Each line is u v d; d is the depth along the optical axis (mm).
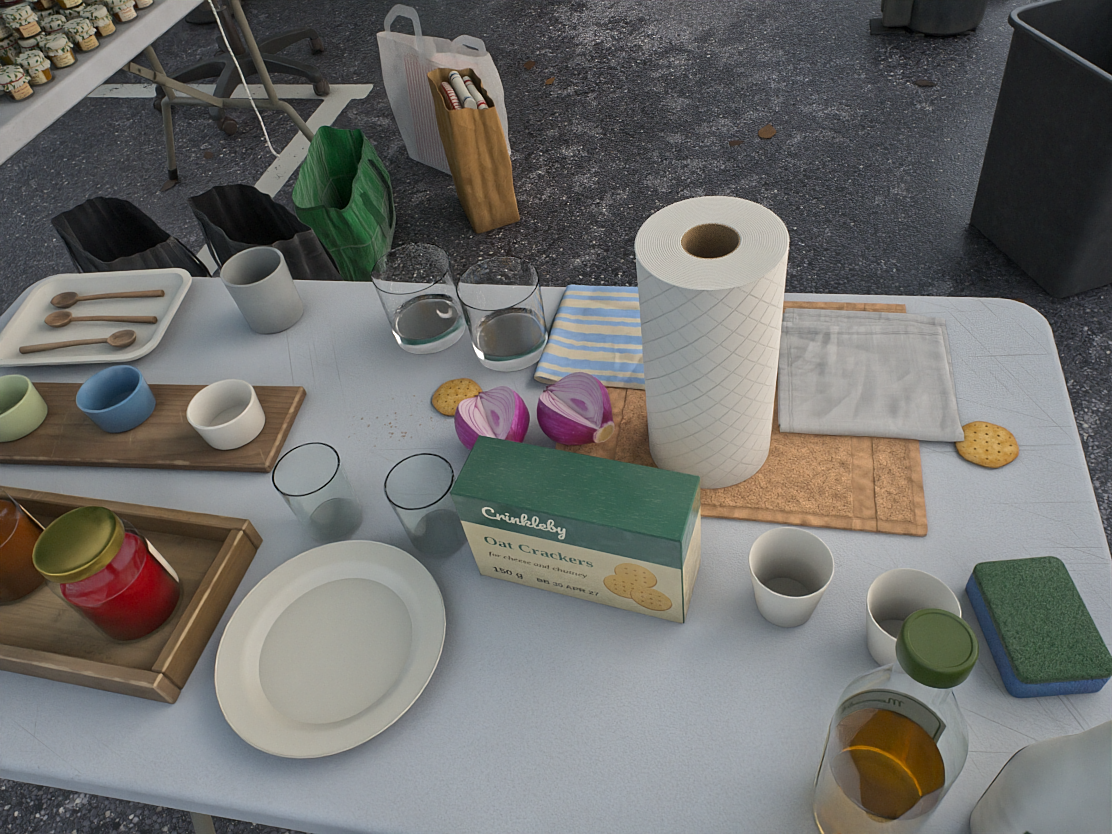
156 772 651
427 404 874
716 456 717
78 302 1066
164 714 682
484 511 644
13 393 923
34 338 1028
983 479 728
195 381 945
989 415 772
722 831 572
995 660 620
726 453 715
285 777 635
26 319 1044
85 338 1015
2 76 1458
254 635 706
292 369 937
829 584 682
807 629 659
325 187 2338
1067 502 703
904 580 621
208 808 645
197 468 848
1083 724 588
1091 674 578
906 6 2676
